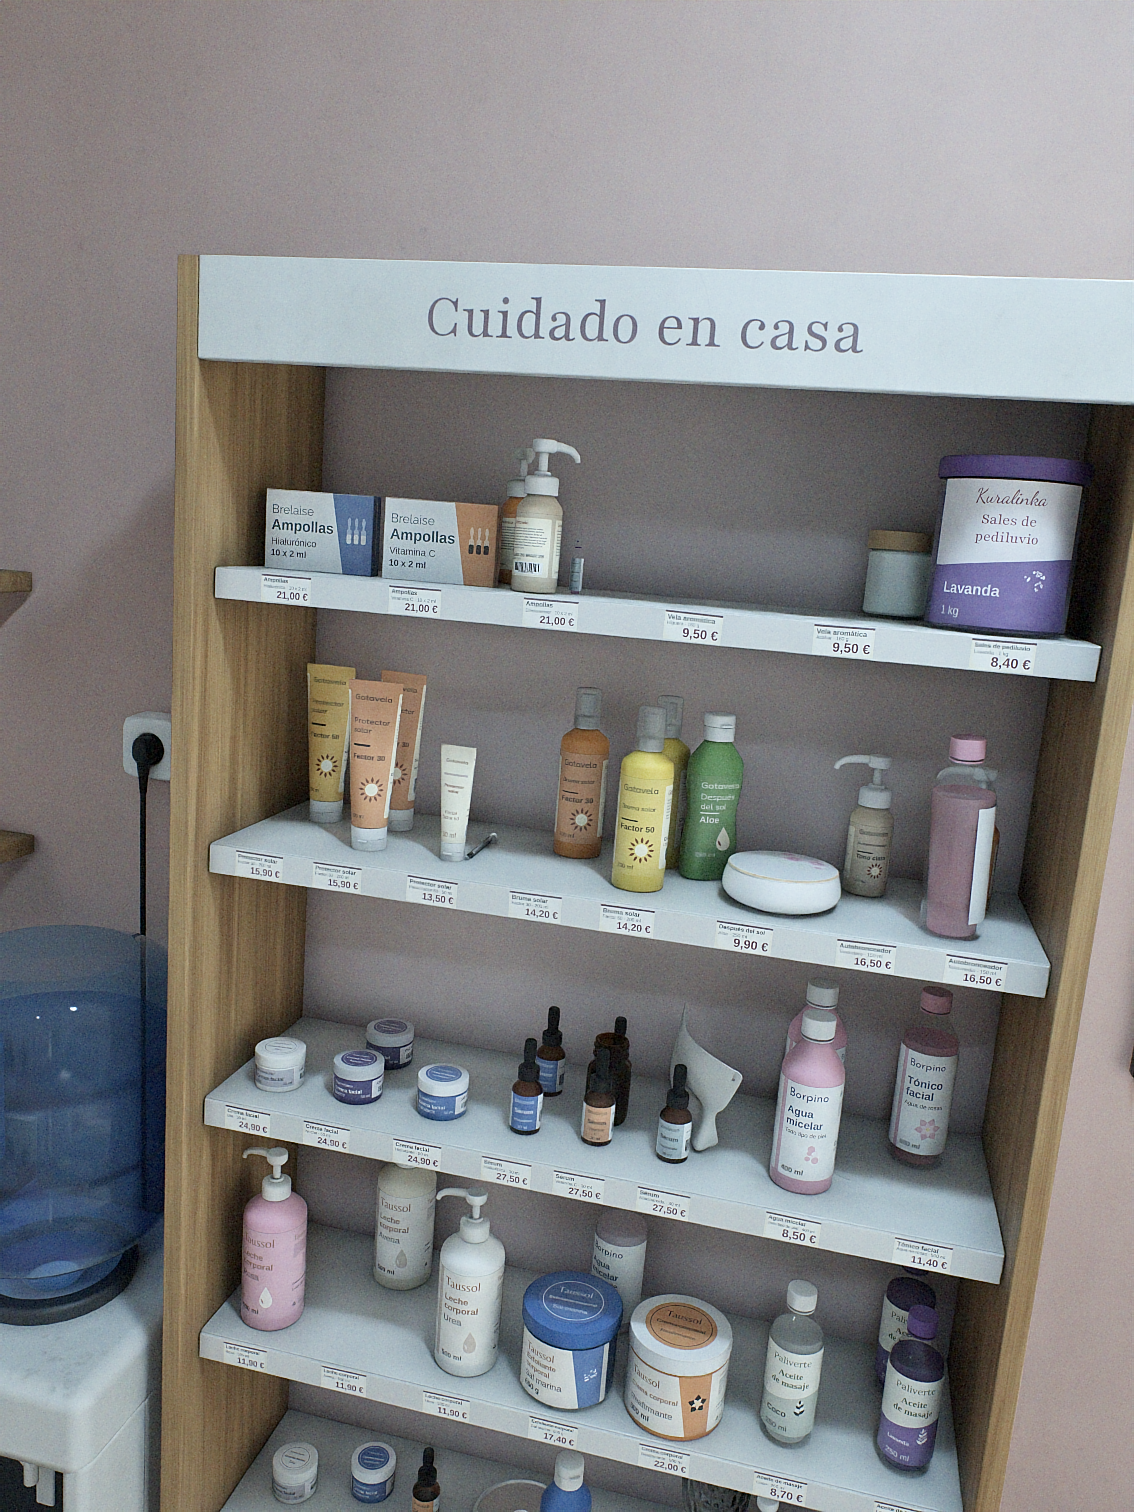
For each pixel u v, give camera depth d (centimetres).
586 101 124.5
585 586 131.1
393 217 131.2
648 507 128.1
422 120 128.8
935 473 120.8
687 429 125.8
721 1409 122.8
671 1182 116.3
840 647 102.9
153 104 135.5
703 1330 123.2
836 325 95.4
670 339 98.5
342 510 118.8
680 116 122.6
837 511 123.6
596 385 127.3
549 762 135.4
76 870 154.7
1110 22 112.4
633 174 124.6
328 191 132.4
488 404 130.3
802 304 95.7
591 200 126.0
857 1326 137.8
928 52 116.4
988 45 115.1
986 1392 110.1
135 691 148.3
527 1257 146.4
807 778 128.9
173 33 133.6
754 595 127.0
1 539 149.2
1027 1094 107.5
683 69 121.8
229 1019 129.6
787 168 121.0
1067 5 113.0
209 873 121.7
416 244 131.1
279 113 132.3
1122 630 94.1
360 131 130.5
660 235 125.0
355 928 144.6
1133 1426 134.0
